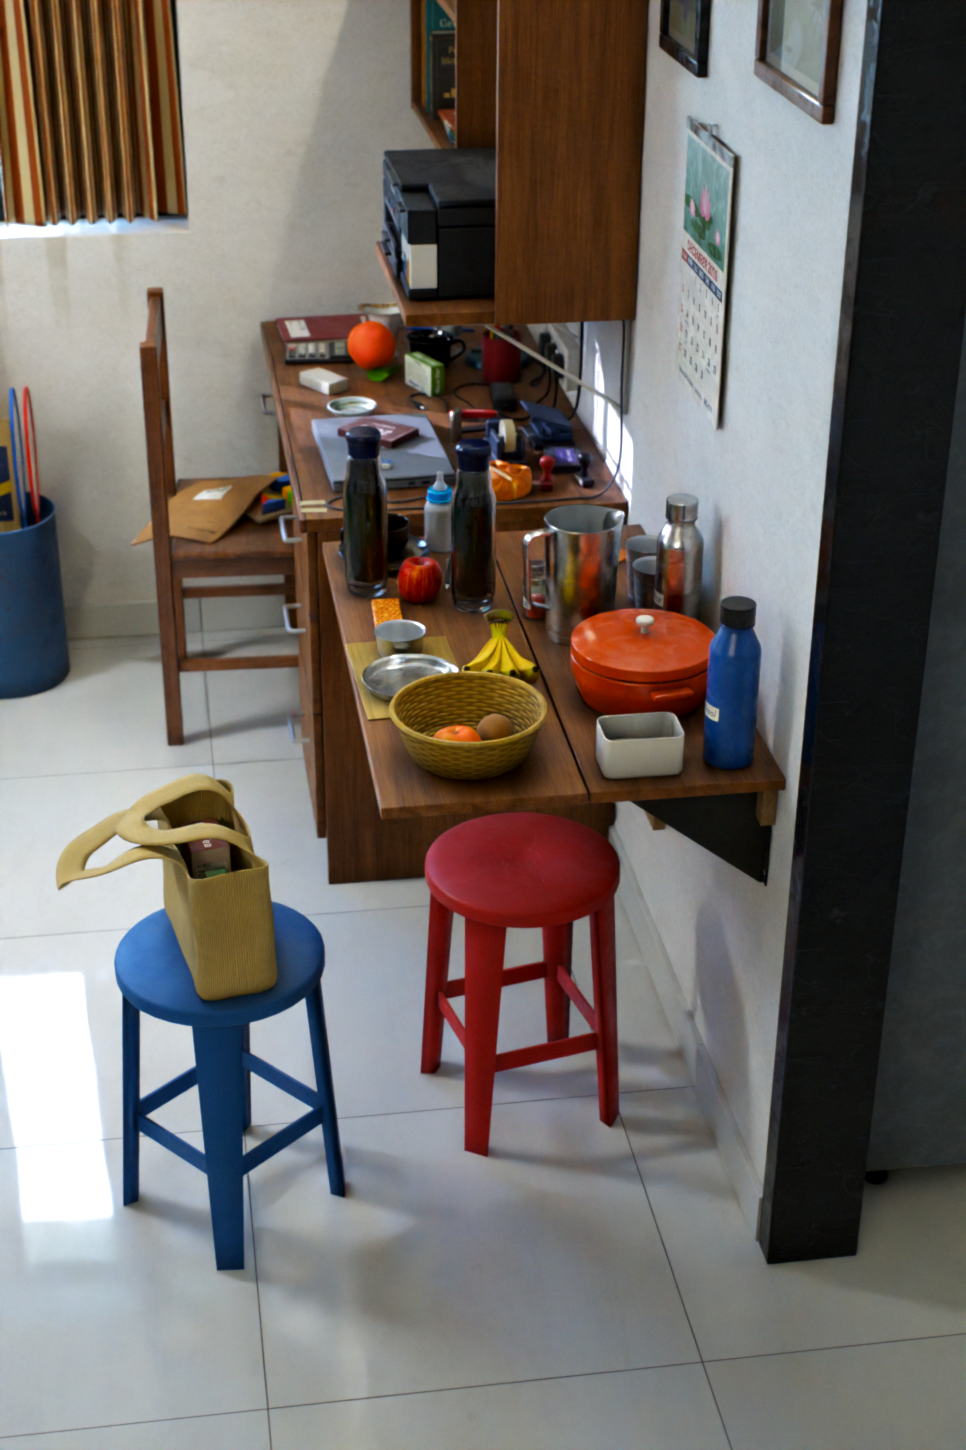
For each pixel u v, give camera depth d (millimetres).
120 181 4563
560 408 4149
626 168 3441
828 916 2809
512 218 3452
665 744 2822
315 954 3005
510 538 3571
